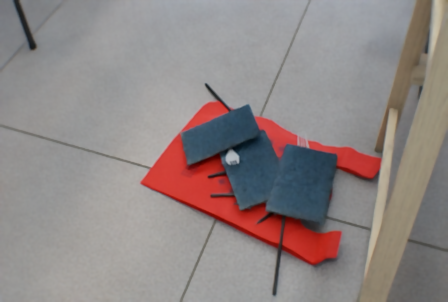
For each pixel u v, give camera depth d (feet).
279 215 3.576
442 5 2.184
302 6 5.185
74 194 3.934
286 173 3.702
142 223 3.704
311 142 4.017
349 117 4.161
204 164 3.964
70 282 3.454
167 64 4.811
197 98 4.477
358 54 4.638
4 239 3.729
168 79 4.675
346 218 3.563
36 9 5.651
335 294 3.219
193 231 3.619
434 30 2.084
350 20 4.965
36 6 5.690
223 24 5.121
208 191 3.782
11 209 3.900
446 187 3.640
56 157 4.199
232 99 4.426
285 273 3.345
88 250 3.602
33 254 3.624
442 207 3.539
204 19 5.206
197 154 3.928
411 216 2.103
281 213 3.471
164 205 3.786
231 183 3.710
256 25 5.058
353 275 3.288
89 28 5.312
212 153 3.886
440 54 1.695
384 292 2.401
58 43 5.201
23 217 3.841
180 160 4.027
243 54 4.794
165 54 4.909
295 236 3.452
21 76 4.922
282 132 4.069
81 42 5.171
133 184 3.940
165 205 3.785
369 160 3.811
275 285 3.265
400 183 2.032
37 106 4.622
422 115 1.838
